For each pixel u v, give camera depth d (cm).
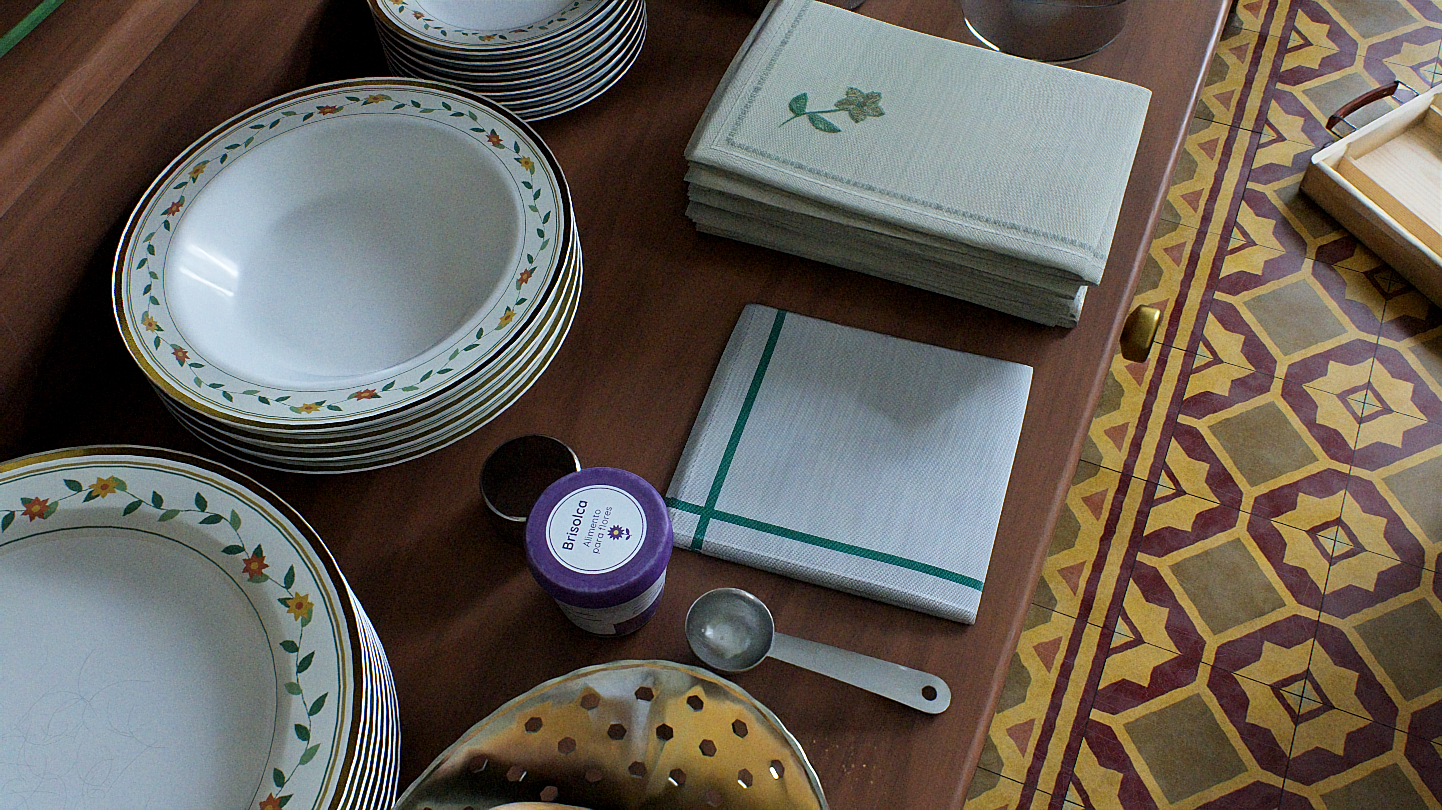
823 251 73.5
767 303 74.2
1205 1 85.5
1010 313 72.2
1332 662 145.5
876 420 69.3
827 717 61.3
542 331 65.8
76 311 69.7
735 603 63.4
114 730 55.5
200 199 70.4
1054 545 154.6
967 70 76.2
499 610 65.0
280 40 78.2
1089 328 72.3
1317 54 194.9
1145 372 166.8
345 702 54.0
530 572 66.0
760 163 72.7
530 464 68.6
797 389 70.4
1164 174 77.9
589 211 78.4
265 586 57.1
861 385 70.4
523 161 70.6
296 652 55.4
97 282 70.5
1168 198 181.7
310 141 72.9
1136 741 141.8
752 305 73.7
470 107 72.9
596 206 78.6
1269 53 195.5
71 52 44.5
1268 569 151.7
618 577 58.7
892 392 70.1
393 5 78.6
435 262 71.2
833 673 61.1
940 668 62.3
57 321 68.7
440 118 72.7
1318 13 199.5
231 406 63.0
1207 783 139.1
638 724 57.0
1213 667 145.8
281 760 53.0
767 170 72.5
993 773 140.7
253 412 62.7
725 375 71.1
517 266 66.9
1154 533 154.8
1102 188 70.8
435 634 64.4
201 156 71.9
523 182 69.9
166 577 59.1
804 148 73.3
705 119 74.7
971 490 66.8
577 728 56.8
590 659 63.4
